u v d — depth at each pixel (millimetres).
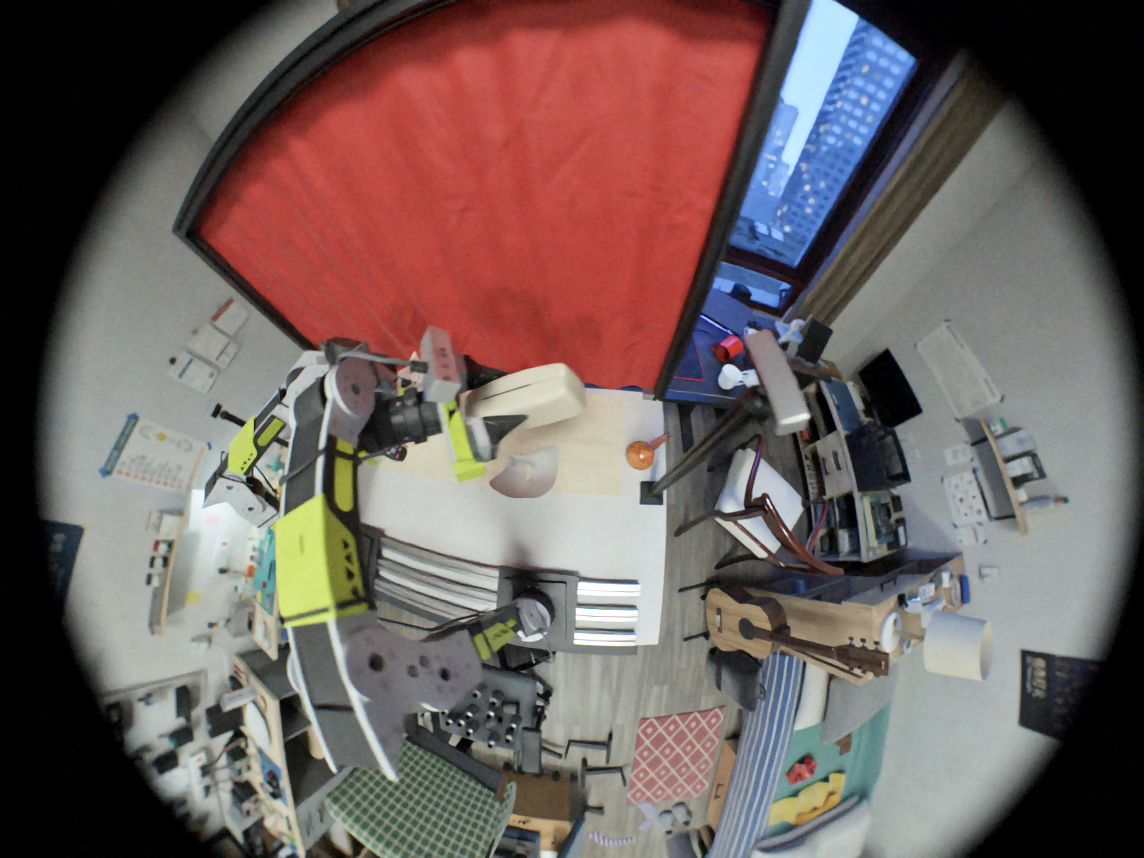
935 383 577
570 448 635
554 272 373
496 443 240
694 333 994
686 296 392
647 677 1024
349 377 137
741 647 768
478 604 486
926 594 325
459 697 109
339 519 97
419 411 215
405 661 89
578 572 526
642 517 576
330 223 179
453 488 597
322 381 119
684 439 1558
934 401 597
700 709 897
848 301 842
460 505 581
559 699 963
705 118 109
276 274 208
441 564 493
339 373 124
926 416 660
